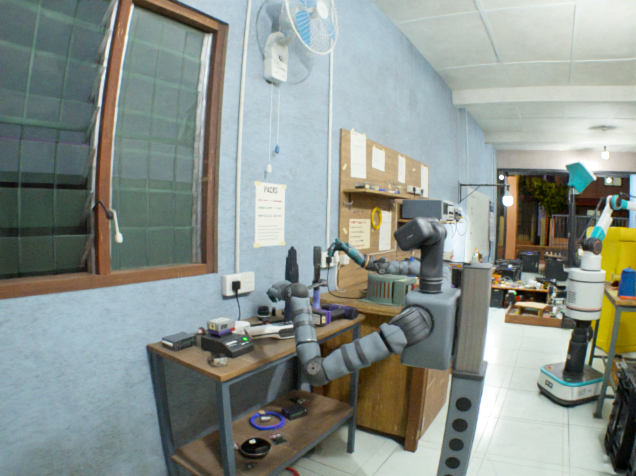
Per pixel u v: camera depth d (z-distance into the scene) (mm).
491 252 8563
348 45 2491
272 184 1914
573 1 2291
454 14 2867
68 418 1035
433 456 1857
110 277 1226
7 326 885
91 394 1121
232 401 1728
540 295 5416
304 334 1049
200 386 1560
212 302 1616
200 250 1623
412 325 953
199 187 1604
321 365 978
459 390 1043
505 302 5166
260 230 1857
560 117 5499
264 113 1830
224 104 1605
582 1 2260
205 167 1598
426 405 1961
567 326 4122
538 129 6493
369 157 2777
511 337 3962
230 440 1149
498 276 6324
